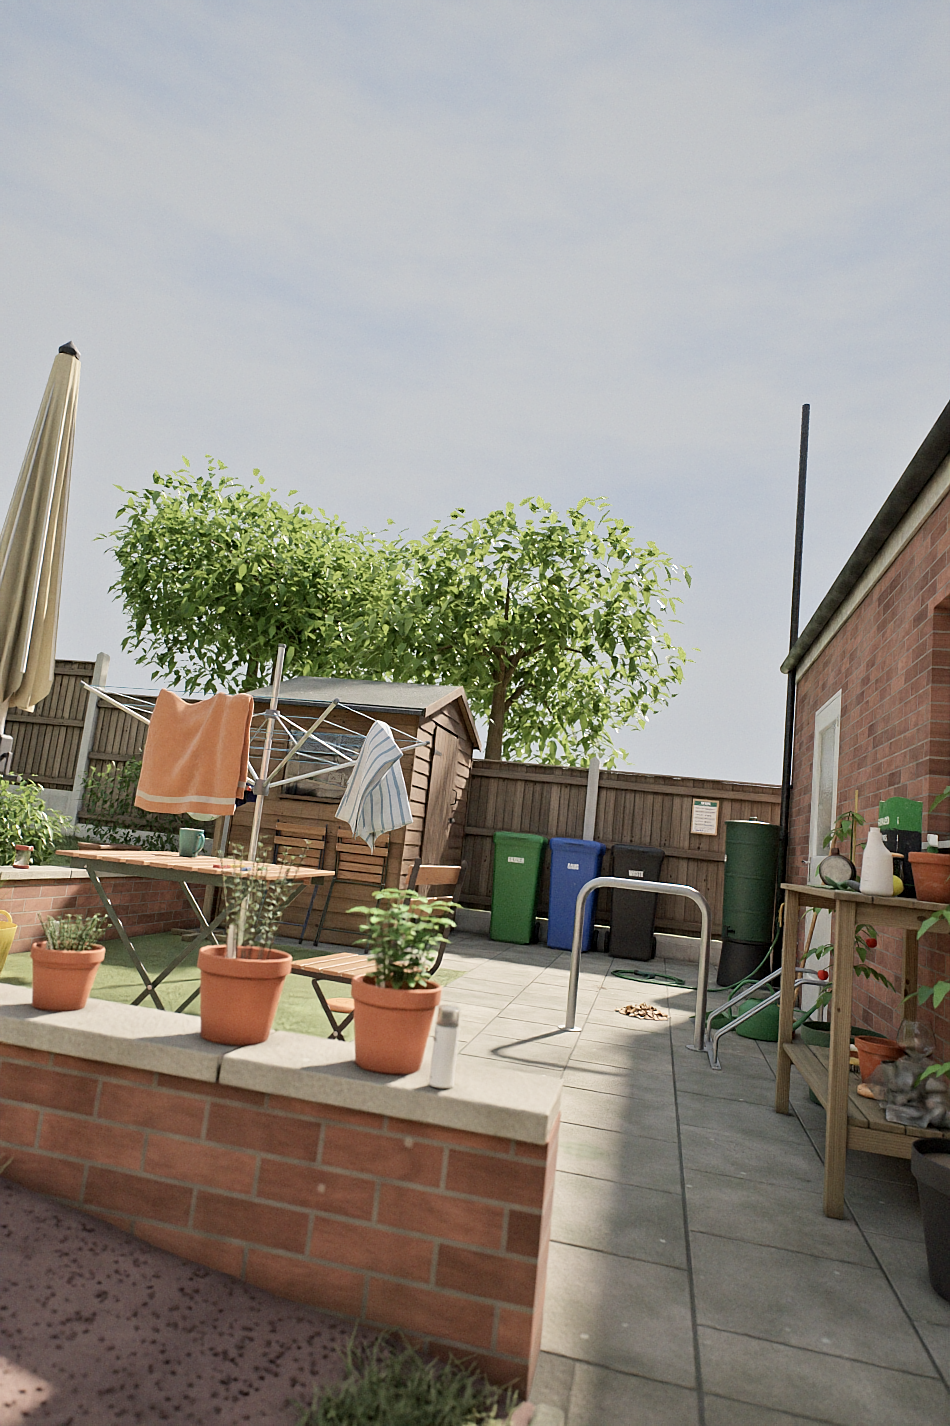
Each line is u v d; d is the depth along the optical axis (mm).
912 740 3713
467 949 7145
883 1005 3856
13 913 4730
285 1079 1513
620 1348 1578
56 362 2720
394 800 4676
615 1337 1612
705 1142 2814
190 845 3128
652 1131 2868
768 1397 1481
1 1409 1089
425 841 7112
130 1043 1587
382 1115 1492
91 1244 1488
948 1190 1885
